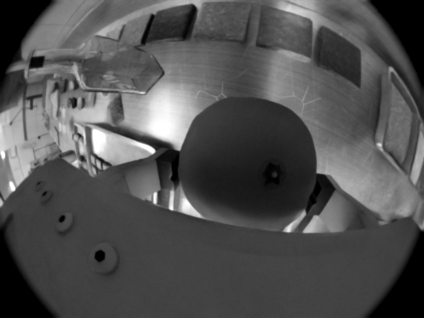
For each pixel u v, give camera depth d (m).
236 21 0.127
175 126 0.224
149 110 0.230
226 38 0.145
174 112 0.216
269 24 0.115
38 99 0.580
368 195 0.141
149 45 0.188
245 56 0.157
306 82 0.142
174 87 0.203
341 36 0.076
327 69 0.117
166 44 0.180
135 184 0.057
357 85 0.097
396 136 0.075
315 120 0.154
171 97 0.210
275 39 0.122
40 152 2.068
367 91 0.099
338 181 0.164
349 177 0.154
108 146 0.297
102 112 0.276
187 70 0.187
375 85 0.084
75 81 0.281
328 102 0.138
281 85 0.156
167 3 0.144
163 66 0.195
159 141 0.243
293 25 0.103
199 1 0.133
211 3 0.121
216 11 0.126
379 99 0.088
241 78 0.170
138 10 0.159
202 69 0.181
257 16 0.125
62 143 0.493
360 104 0.114
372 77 0.082
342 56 0.092
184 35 0.160
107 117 0.274
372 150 0.122
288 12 0.095
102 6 0.092
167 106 0.217
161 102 0.218
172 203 0.241
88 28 0.156
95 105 0.280
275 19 0.108
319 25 0.093
